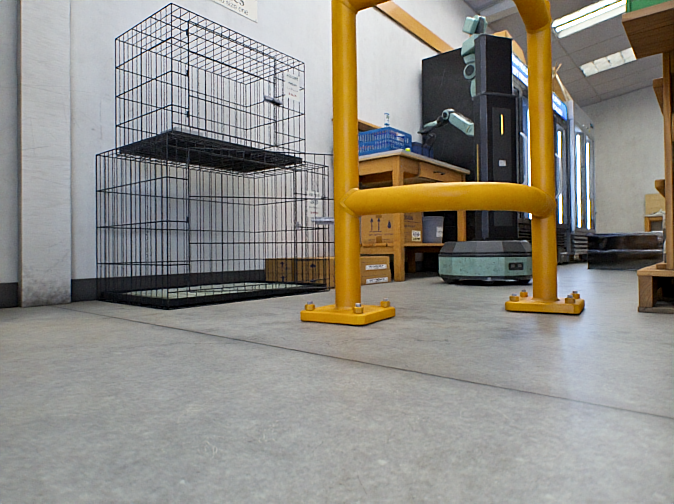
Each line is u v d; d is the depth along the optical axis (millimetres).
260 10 2874
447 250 2769
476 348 978
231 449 492
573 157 5838
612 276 3335
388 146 3080
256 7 2844
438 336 1117
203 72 2541
